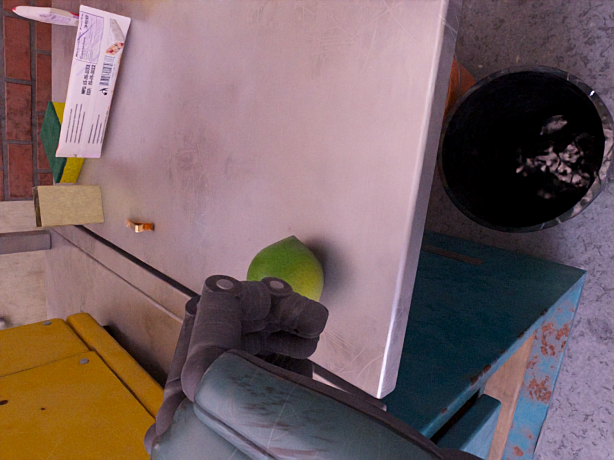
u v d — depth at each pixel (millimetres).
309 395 98
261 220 281
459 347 382
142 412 333
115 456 288
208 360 106
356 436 91
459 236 1070
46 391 340
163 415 114
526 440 787
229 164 299
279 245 231
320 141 240
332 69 230
